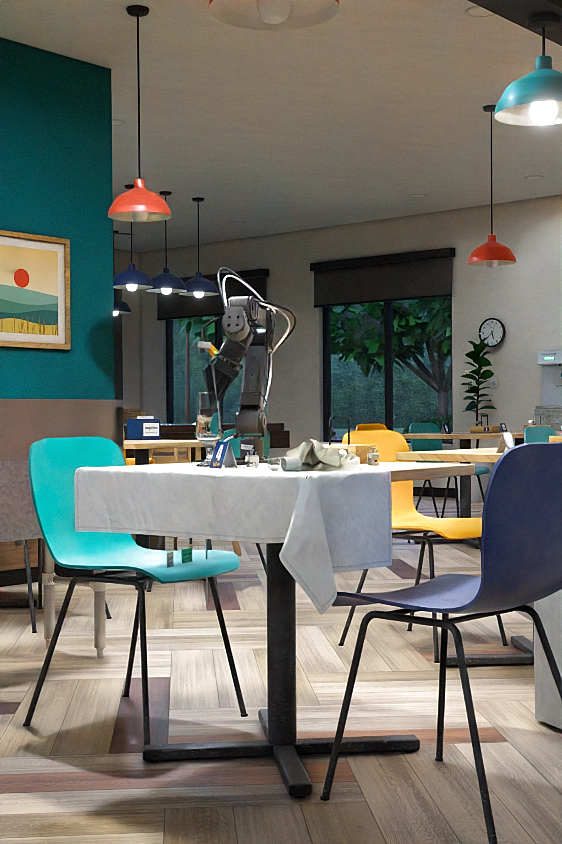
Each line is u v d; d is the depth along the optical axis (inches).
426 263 508.33
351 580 252.80
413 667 165.44
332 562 105.54
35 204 278.66
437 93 320.81
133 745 127.32
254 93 319.29
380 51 283.51
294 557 100.41
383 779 114.85
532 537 101.18
